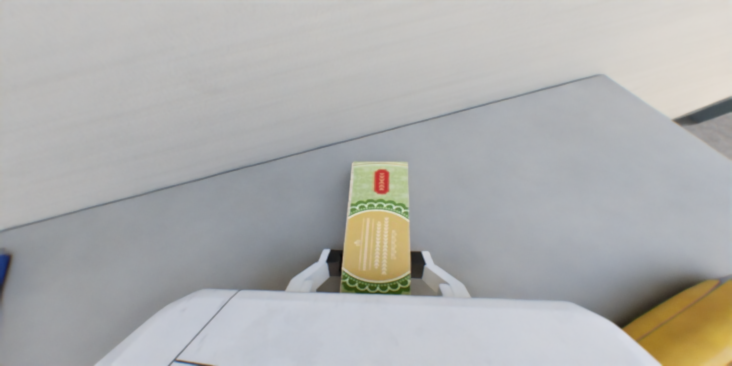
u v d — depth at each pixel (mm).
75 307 156
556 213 162
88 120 109
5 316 157
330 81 129
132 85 98
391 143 199
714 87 428
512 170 180
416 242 160
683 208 158
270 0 81
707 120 1091
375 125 195
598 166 176
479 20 116
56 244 178
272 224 173
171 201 188
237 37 90
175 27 81
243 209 181
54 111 99
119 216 185
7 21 67
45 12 68
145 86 100
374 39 109
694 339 103
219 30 86
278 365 68
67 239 179
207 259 165
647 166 173
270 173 194
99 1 69
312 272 120
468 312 85
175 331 80
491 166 182
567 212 162
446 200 172
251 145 171
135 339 74
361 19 98
